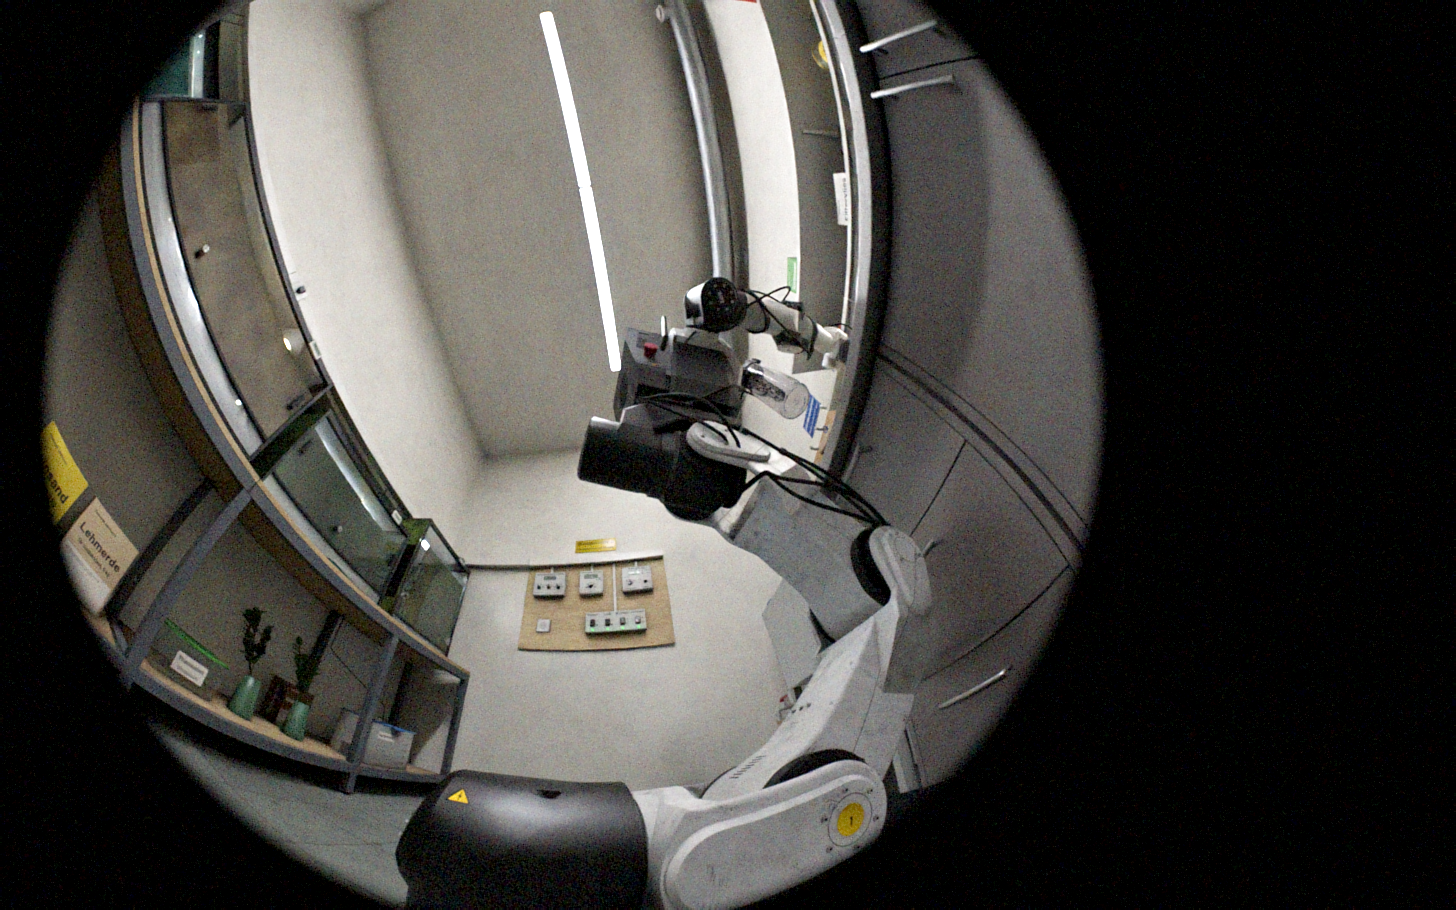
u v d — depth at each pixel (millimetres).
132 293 344
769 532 426
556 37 1417
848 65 223
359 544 1181
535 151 1961
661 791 149
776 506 413
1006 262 144
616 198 2126
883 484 465
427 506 2228
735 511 553
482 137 1899
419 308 2464
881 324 437
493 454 3440
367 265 1820
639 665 1448
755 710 1050
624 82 1641
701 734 1030
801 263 1068
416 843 72
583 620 1746
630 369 714
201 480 690
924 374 343
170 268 398
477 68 1586
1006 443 181
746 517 479
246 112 481
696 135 1814
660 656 1468
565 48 1505
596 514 2502
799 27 529
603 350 2771
